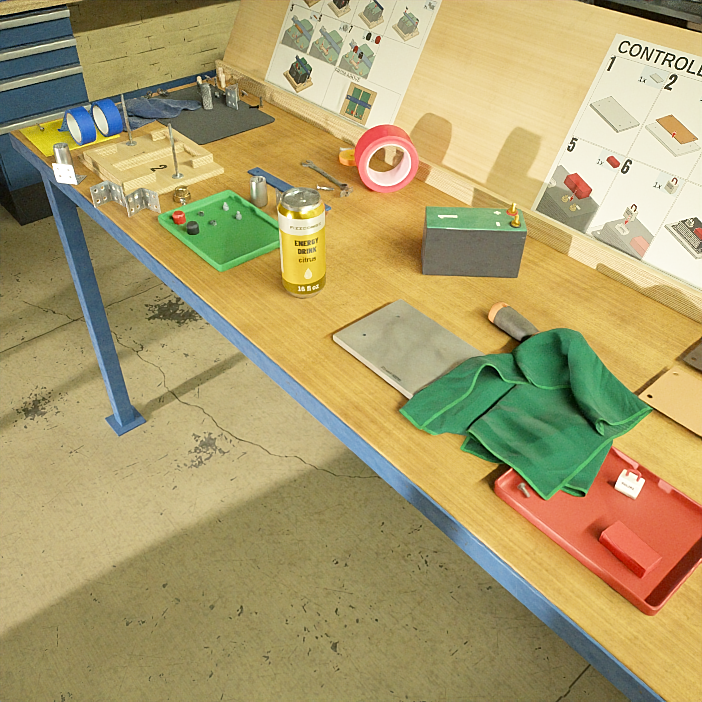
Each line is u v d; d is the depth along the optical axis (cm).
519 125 119.4
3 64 248.5
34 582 166.4
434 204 126.1
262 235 116.9
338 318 100.6
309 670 151.2
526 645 156.0
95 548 173.7
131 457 196.0
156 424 205.6
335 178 133.3
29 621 159.0
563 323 100.2
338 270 109.8
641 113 105.8
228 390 216.8
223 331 102.1
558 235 113.3
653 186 104.8
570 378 88.2
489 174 123.4
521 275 109.3
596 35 110.3
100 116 146.0
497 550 71.7
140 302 250.5
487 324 99.9
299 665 152.0
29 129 148.0
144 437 201.7
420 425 83.6
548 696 147.6
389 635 157.4
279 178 133.1
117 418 203.4
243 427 205.0
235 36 169.4
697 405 86.6
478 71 124.6
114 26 337.8
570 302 104.1
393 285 106.9
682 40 101.8
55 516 180.7
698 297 99.0
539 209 117.1
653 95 104.6
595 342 97.1
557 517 74.5
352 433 84.1
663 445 82.8
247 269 109.8
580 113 112.1
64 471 191.9
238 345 100.0
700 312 99.7
